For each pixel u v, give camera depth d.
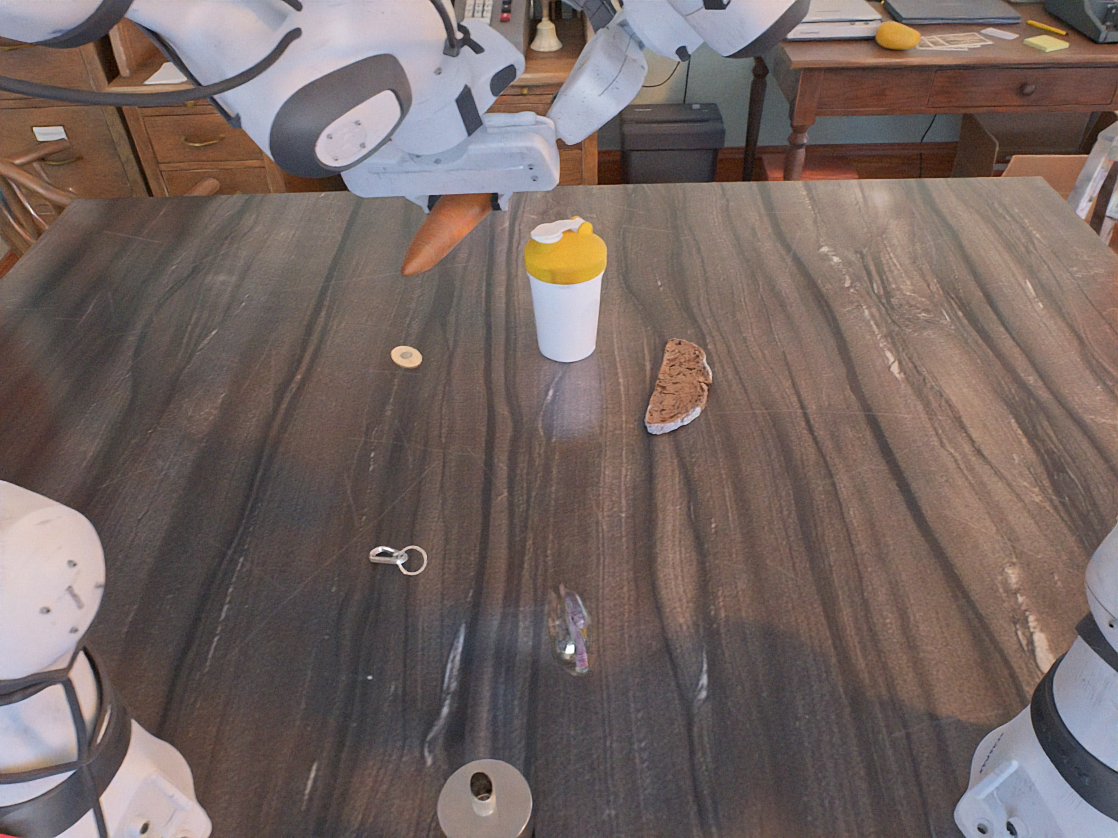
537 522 0.931
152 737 0.703
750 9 0.624
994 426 1.031
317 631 0.831
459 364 1.148
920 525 0.915
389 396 1.100
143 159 2.190
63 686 0.475
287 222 1.461
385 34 0.575
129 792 0.623
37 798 0.567
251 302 1.275
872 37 2.228
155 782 0.641
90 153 2.292
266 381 1.130
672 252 1.356
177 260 1.374
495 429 1.048
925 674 0.780
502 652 0.809
